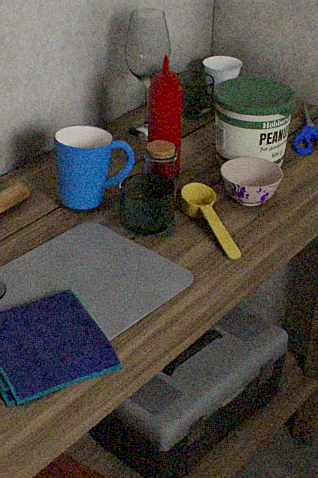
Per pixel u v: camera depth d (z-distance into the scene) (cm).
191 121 150.1
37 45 128.7
